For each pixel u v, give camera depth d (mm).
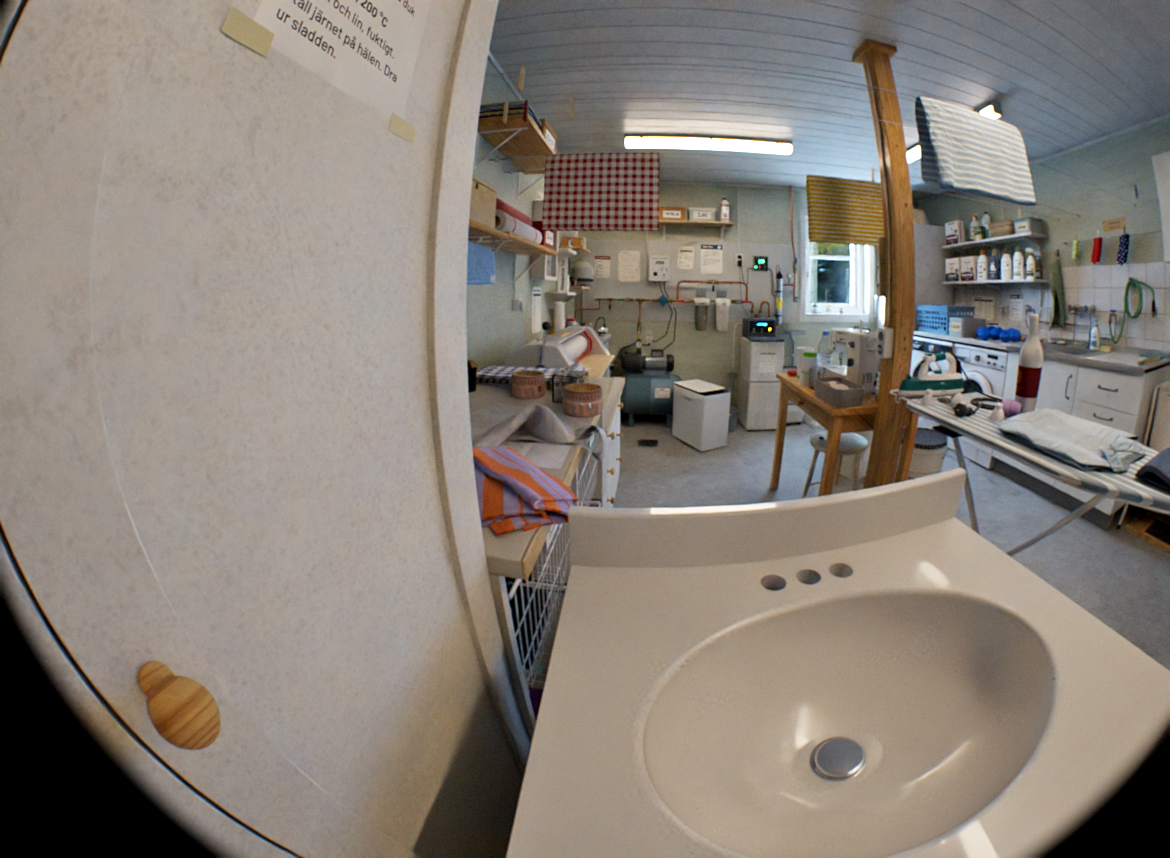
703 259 3733
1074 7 507
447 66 290
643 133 2580
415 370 279
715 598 385
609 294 3793
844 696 271
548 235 2056
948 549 378
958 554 359
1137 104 672
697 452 2817
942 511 452
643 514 456
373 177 218
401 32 214
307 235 165
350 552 174
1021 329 2114
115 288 55
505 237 1333
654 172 1623
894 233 1294
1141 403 713
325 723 89
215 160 98
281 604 107
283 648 94
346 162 190
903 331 1286
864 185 1753
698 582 419
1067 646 113
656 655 296
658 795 130
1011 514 1282
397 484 240
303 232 161
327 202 178
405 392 263
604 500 1511
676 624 343
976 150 836
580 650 300
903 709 217
